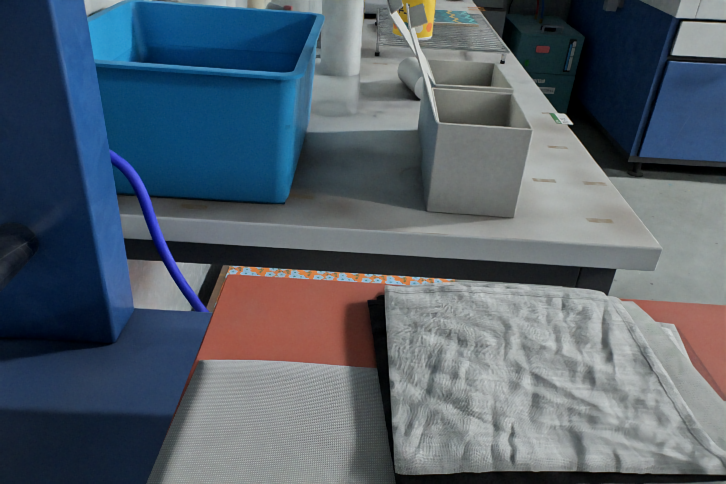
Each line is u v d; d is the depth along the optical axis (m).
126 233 0.650
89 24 0.723
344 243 0.650
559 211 0.704
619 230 0.673
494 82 0.853
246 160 0.644
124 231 0.649
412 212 0.681
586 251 0.648
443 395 0.345
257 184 0.660
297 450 0.325
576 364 0.372
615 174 2.840
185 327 0.550
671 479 0.306
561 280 0.691
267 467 0.315
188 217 0.642
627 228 0.678
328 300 0.442
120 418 0.457
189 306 1.521
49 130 0.428
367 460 0.323
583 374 0.365
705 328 0.441
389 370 0.368
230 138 0.630
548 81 3.333
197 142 0.634
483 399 0.342
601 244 0.645
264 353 0.390
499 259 0.656
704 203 2.624
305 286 0.455
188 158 0.644
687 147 2.710
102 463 0.423
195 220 0.640
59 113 0.422
